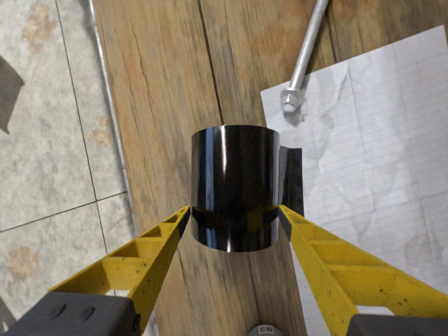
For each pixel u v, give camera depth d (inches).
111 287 2.97
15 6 47.59
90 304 2.03
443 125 6.05
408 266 6.33
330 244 2.83
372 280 2.27
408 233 6.29
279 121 6.68
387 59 6.19
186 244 7.30
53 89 47.08
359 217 6.46
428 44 6.03
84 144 46.60
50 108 47.37
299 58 6.01
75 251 47.90
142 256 3.43
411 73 6.12
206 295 7.27
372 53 6.24
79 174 47.00
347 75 6.35
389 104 6.23
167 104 7.20
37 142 48.18
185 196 7.24
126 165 7.51
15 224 49.88
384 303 2.37
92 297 2.12
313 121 6.54
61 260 48.51
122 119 7.46
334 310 2.06
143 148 7.38
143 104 7.32
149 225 7.47
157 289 2.78
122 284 2.91
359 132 6.37
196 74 7.02
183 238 7.31
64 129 47.08
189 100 7.09
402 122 6.20
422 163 6.17
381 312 6.48
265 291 6.98
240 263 7.06
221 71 6.90
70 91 46.51
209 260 7.21
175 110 7.17
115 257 2.84
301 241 3.03
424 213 6.21
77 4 45.48
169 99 7.18
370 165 6.36
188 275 7.34
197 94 7.04
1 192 50.07
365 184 6.40
